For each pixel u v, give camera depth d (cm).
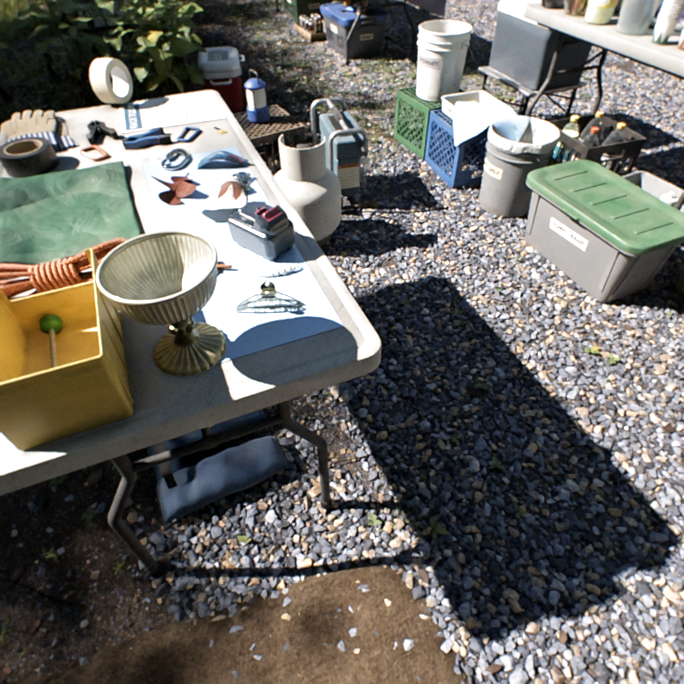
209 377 69.9
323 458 113.7
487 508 132.8
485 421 153.3
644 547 125.5
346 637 111.4
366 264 209.0
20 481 61.5
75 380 57.1
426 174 264.2
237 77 310.7
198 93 148.5
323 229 206.4
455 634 112.1
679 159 274.7
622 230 171.4
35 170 111.6
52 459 61.3
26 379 54.3
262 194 105.6
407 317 186.2
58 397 57.9
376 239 222.2
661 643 110.2
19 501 135.9
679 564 122.5
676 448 145.0
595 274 186.4
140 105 141.5
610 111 323.8
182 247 67.9
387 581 119.7
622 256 171.7
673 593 117.3
